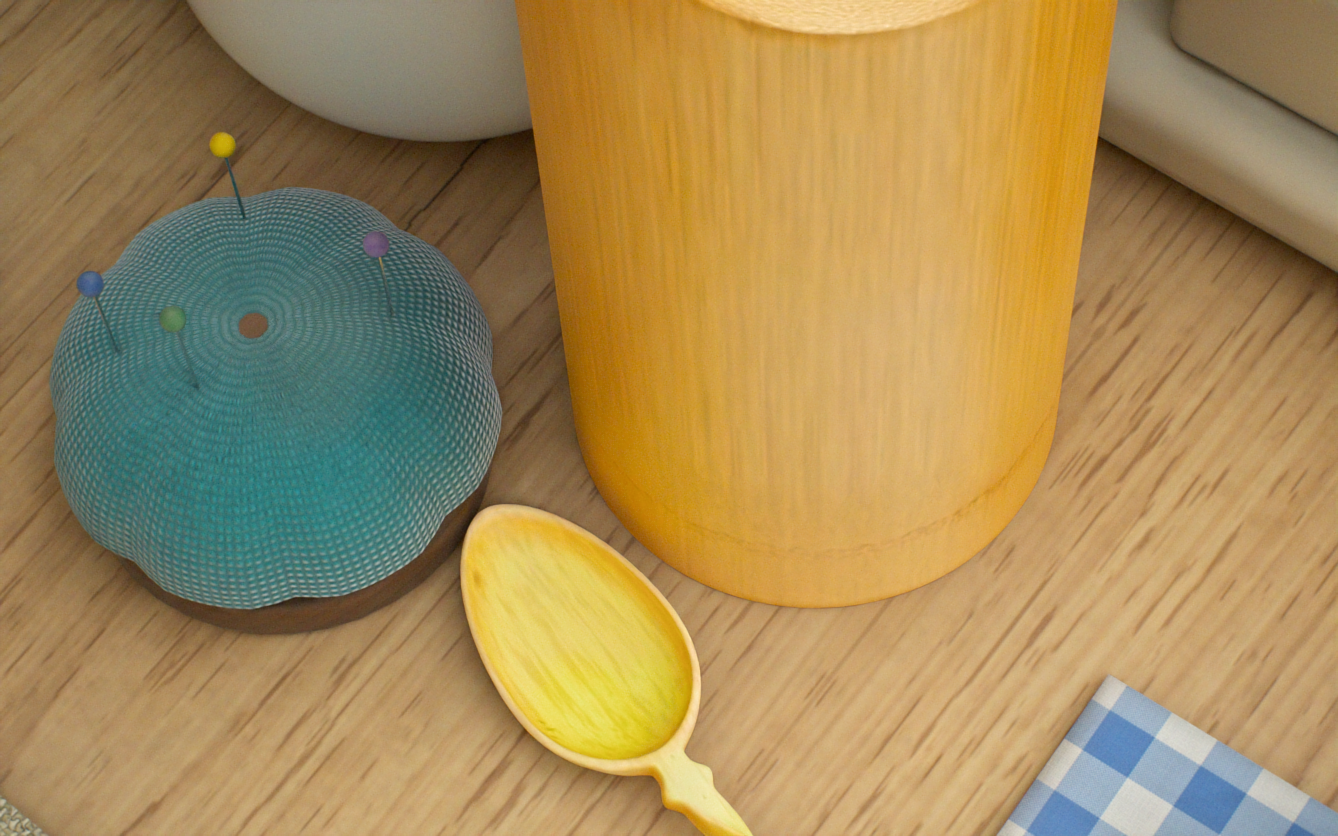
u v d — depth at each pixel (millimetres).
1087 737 491
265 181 548
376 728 499
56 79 560
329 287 487
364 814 493
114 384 484
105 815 495
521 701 495
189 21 564
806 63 372
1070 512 512
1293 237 515
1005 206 415
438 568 512
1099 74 417
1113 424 519
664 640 499
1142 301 530
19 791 497
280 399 478
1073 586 506
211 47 561
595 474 512
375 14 488
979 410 463
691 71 379
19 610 512
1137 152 526
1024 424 483
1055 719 495
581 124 409
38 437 526
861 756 494
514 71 506
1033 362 467
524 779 494
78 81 559
